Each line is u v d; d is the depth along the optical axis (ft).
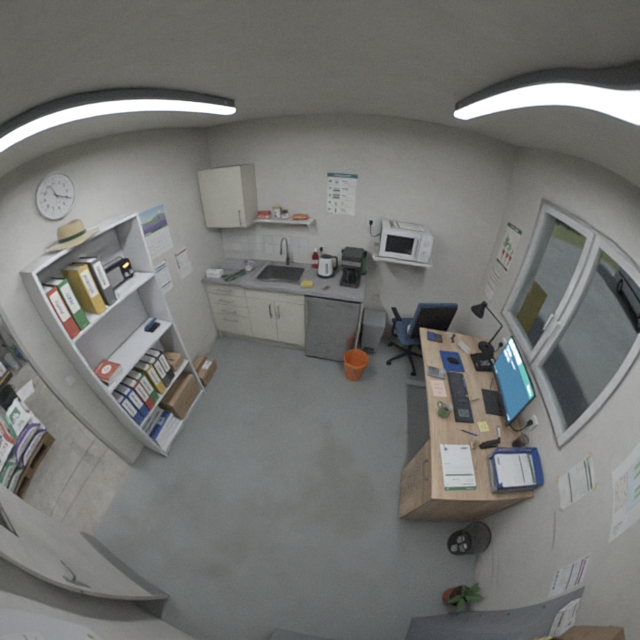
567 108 0.810
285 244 8.993
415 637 2.128
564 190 3.052
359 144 6.226
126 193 4.759
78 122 1.884
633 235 1.219
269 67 2.062
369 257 8.491
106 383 4.463
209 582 3.792
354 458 6.501
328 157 6.707
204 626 2.741
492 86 1.432
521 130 2.807
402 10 0.620
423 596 3.326
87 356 4.497
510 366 4.478
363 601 3.491
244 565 4.250
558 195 3.312
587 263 2.700
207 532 4.821
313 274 8.597
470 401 5.030
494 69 1.043
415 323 7.202
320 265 8.191
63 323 3.202
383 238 6.715
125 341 5.595
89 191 3.752
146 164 5.036
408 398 8.013
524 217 4.906
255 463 6.419
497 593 2.162
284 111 5.356
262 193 7.957
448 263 7.748
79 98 1.081
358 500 5.555
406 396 8.083
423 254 6.583
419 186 6.521
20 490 3.796
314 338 8.892
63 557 1.650
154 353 5.972
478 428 4.470
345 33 1.167
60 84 0.606
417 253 6.689
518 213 5.192
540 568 1.574
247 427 7.326
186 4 0.442
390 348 9.939
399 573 3.949
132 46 0.739
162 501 5.305
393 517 5.112
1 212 1.823
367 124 5.779
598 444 1.836
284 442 6.950
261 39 1.273
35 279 2.494
